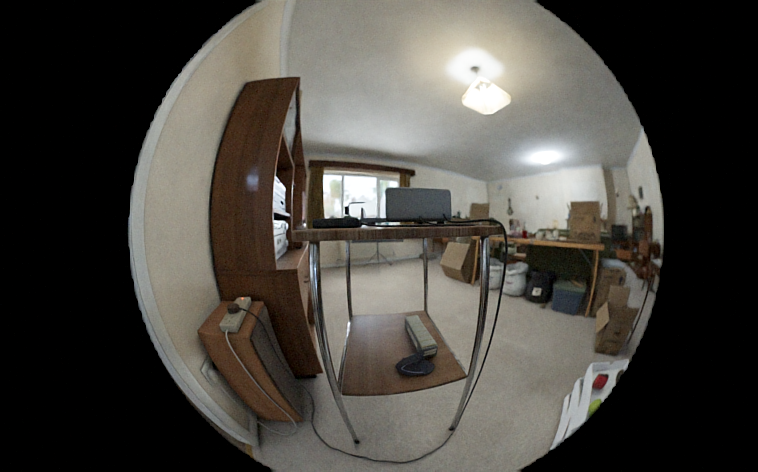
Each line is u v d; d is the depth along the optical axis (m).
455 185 4.976
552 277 1.219
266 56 0.411
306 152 2.971
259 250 0.557
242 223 0.513
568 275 1.233
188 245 0.260
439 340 0.531
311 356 0.650
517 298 1.575
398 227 0.284
